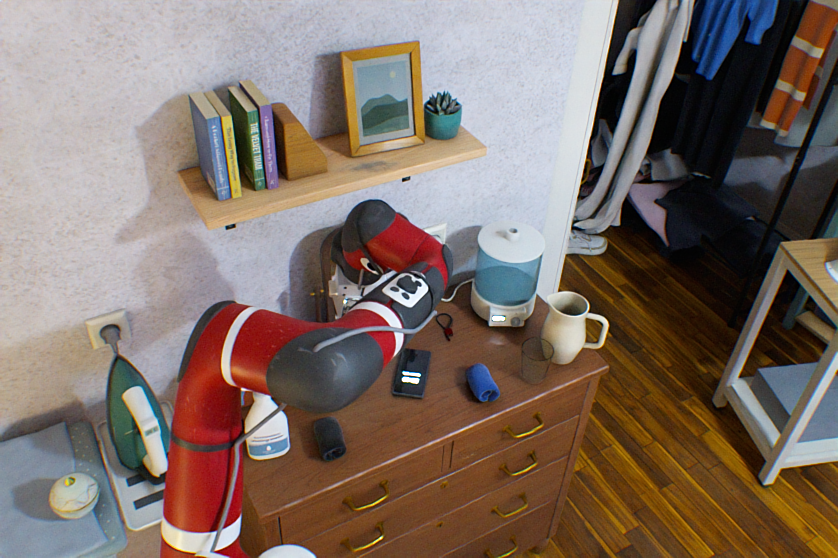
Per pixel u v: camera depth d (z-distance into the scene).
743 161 3.771
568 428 2.010
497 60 1.758
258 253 1.738
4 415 1.649
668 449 2.792
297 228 1.752
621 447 2.790
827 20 2.520
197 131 1.424
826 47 2.591
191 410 0.979
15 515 1.499
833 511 2.621
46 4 1.227
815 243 2.468
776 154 3.594
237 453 1.015
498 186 2.007
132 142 1.434
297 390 0.912
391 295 1.075
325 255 1.725
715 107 3.022
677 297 3.443
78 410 1.742
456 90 1.749
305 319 1.936
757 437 2.680
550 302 1.835
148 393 1.537
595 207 3.556
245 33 1.421
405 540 1.920
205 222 1.398
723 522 2.569
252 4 1.395
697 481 2.691
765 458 2.643
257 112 1.372
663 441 2.819
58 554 1.438
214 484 1.014
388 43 1.587
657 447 2.796
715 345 3.217
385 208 1.297
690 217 3.346
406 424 1.726
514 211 2.097
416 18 1.586
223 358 0.944
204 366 0.956
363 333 0.966
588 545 2.482
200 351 0.958
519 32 1.743
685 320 3.328
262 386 0.942
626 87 3.411
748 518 2.585
